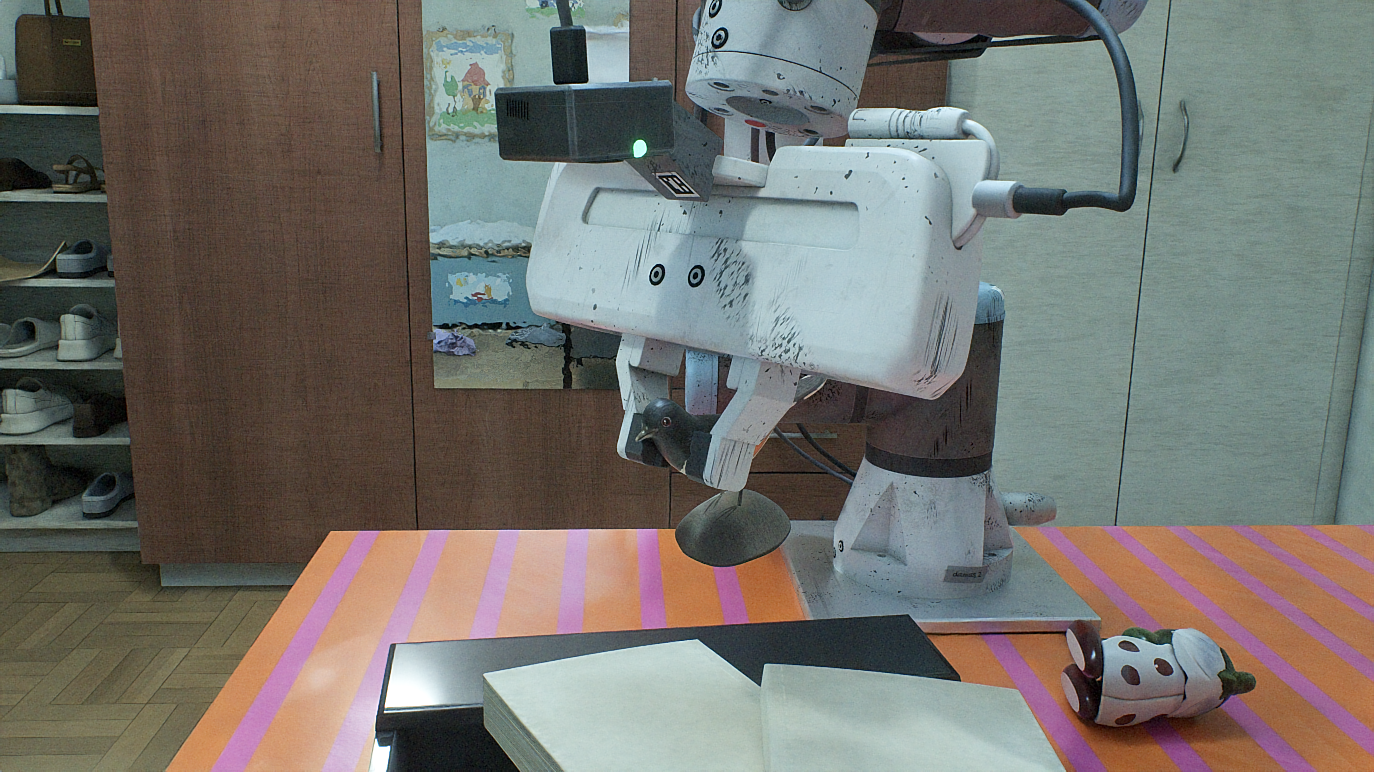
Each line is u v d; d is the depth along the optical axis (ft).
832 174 1.234
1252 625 2.566
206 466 8.585
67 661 7.759
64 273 9.052
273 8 7.898
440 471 8.704
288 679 2.239
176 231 8.191
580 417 8.677
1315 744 2.073
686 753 1.434
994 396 2.612
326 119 8.083
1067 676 2.185
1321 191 8.806
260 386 8.475
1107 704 2.063
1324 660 2.403
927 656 1.814
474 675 1.725
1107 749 2.043
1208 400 9.129
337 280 8.337
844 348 1.180
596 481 8.797
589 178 1.530
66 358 9.156
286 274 8.305
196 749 1.988
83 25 8.868
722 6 1.343
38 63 8.880
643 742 1.454
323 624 2.482
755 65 1.308
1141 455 9.198
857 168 1.212
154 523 8.658
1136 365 9.027
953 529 2.578
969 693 1.548
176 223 8.178
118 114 7.990
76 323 9.178
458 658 1.778
